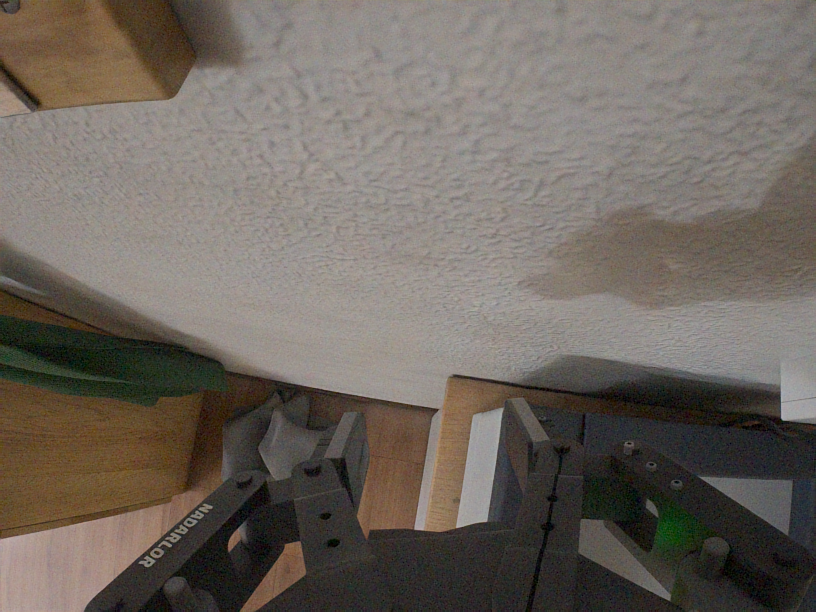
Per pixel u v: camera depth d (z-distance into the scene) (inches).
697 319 7.45
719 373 11.31
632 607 2.08
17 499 20.58
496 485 10.72
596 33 2.48
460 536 3.04
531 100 3.29
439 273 7.61
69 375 16.32
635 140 3.45
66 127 4.20
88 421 28.01
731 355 9.31
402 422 46.80
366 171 4.79
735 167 3.37
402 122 3.86
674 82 2.69
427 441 46.28
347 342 15.75
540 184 4.47
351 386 35.40
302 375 33.36
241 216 6.43
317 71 3.30
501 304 8.71
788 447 10.42
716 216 4.21
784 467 10.26
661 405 19.56
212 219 6.66
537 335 10.58
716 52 2.30
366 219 6.00
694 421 18.33
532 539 2.59
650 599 2.11
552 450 4.10
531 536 2.62
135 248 8.67
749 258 4.86
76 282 13.46
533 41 2.69
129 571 2.58
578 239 5.50
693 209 4.21
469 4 2.47
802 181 3.20
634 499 3.72
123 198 6.17
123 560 41.77
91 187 5.84
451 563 2.74
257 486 3.88
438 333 12.07
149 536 42.76
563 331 9.85
